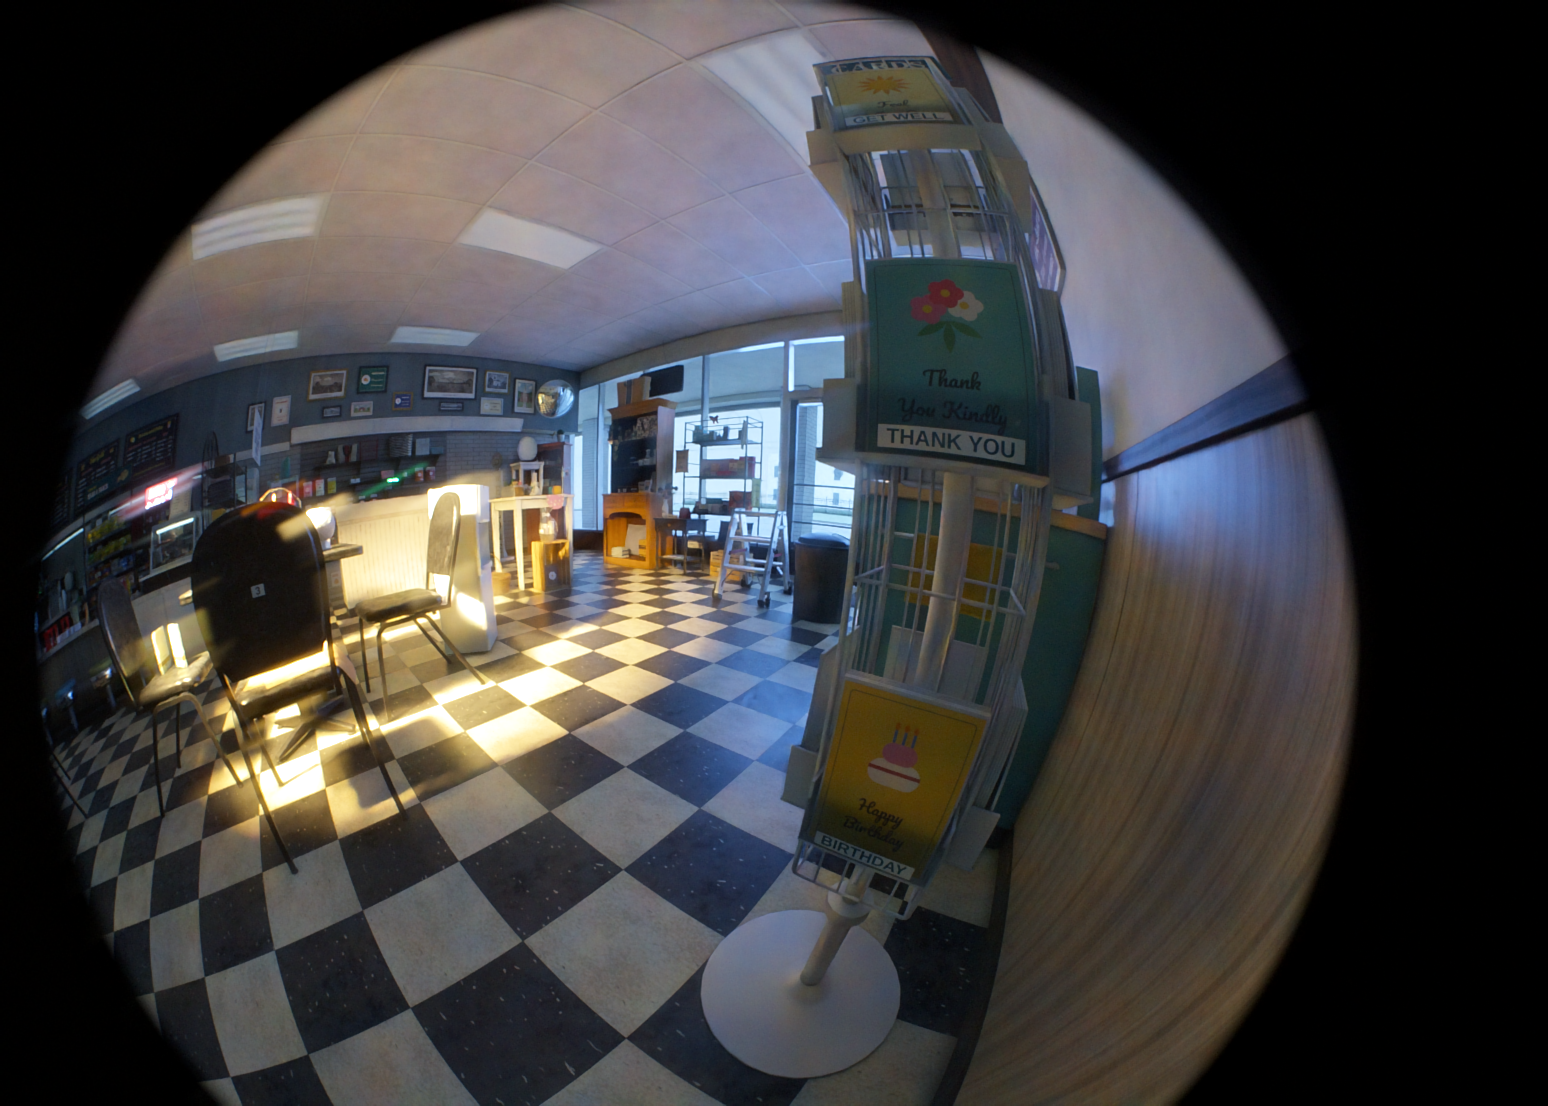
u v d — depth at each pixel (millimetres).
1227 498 131
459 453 5019
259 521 481
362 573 2832
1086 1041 121
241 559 468
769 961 639
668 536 4953
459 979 536
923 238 265
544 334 4093
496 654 2162
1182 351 130
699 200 1685
